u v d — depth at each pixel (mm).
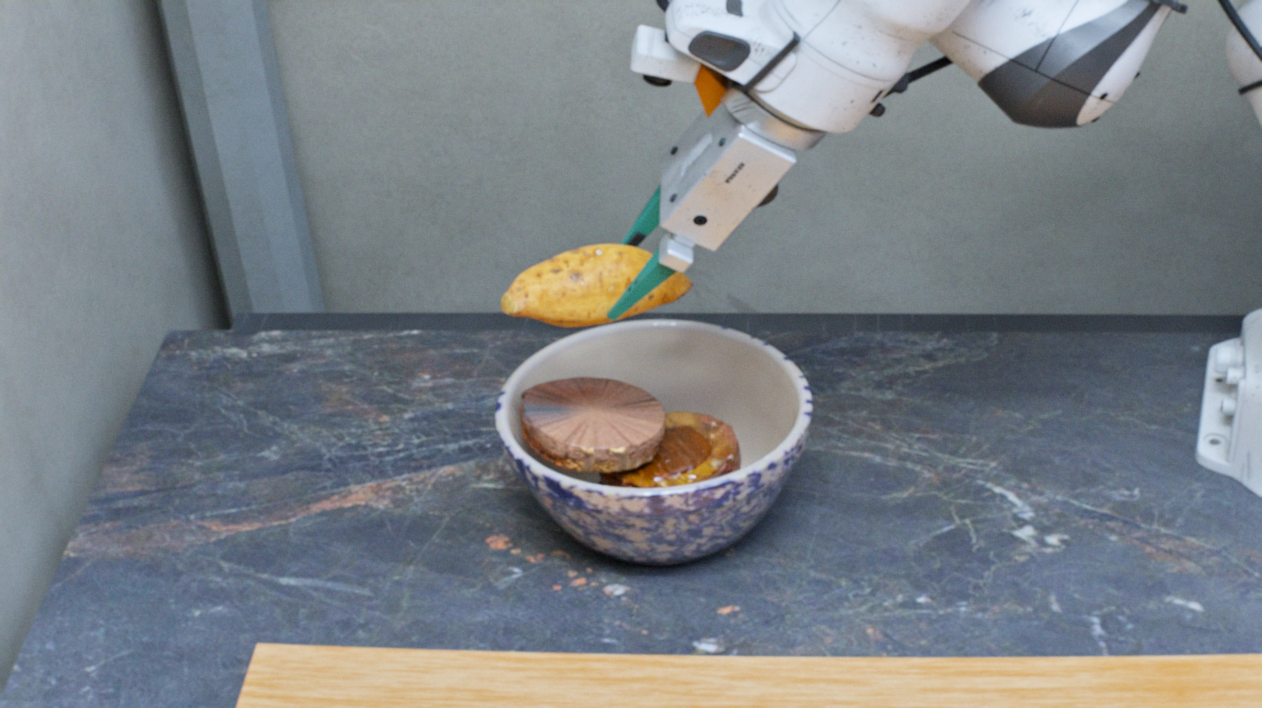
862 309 1926
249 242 1796
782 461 1300
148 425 1532
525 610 1337
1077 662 1261
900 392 1513
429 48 1771
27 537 1451
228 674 1298
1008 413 1484
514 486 1447
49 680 1299
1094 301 1899
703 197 1177
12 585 1419
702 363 1429
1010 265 1879
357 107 1817
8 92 1413
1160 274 1872
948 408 1493
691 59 1145
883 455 1452
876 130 1794
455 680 1284
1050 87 1132
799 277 1907
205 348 1615
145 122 1715
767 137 1157
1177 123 1761
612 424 1343
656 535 1307
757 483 1291
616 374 1436
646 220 1276
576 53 1765
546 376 1404
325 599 1356
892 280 1901
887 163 1816
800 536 1384
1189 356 1529
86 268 1580
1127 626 1286
